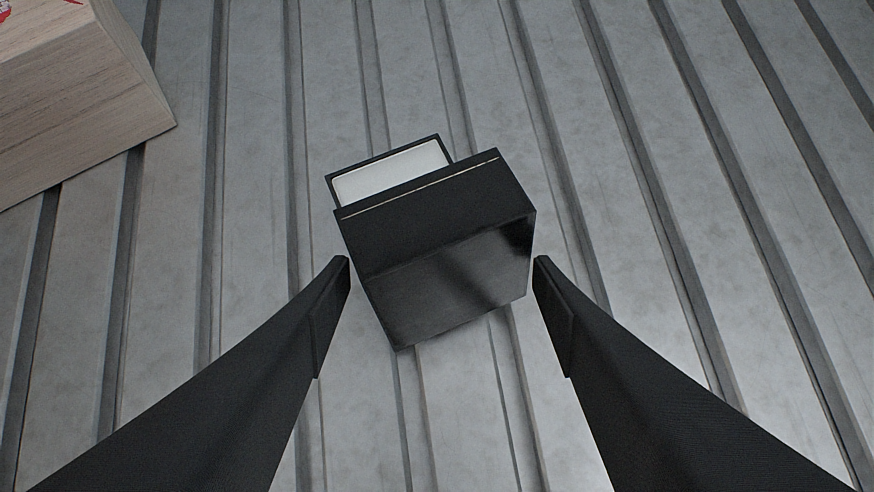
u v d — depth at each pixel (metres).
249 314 0.214
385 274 0.139
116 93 0.224
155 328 0.213
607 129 0.245
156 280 0.222
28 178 0.232
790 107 0.251
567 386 0.198
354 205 0.149
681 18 0.272
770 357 0.200
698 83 0.259
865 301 0.207
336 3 0.285
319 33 0.276
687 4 0.276
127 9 0.290
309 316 0.120
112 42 0.206
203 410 0.080
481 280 0.166
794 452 0.070
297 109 0.271
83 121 0.226
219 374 0.091
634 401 0.084
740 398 0.195
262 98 0.260
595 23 0.277
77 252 0.229
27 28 0.195
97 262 0.226
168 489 0.063
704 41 0.265
